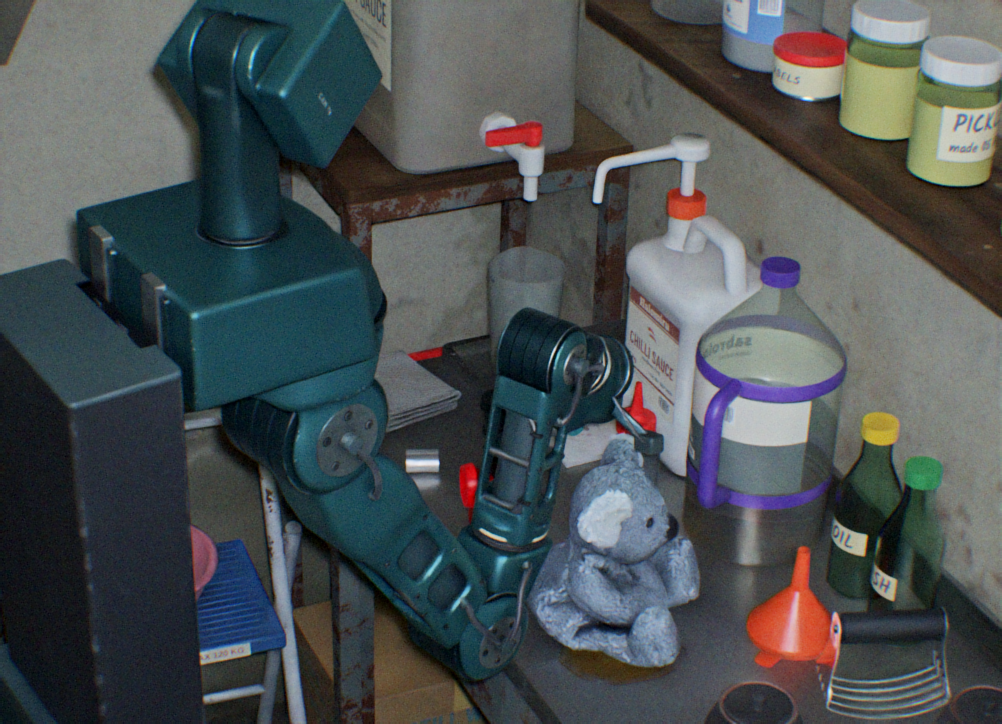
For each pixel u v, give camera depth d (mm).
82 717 1502
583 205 2789
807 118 1911
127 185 2712
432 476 2342
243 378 1408
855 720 1968
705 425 2075
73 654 1476
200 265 1423
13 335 1408
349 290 1431
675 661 2048
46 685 1564
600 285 2699
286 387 1498
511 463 1784
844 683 2020
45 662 1548
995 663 2040
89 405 1338
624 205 2642
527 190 2440
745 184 2370
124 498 1388
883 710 1983
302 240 1462
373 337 1465
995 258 1658
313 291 1412
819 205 2228
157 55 2643
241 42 1377
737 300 2252
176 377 1370
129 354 1389
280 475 1552
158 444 1386
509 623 1808
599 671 2030
